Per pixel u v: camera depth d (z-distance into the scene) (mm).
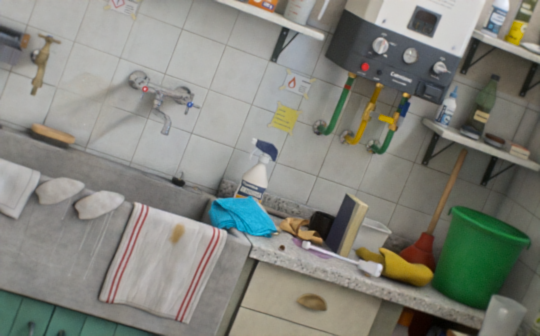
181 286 4134
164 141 4554
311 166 4705
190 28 4476
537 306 4497
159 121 4532
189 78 4519
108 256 4060
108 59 4437
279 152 4663
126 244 4055
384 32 4396
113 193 4027
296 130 4657
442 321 4863
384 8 4374
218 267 4154
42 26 4358
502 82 4796
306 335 4340
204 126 4574
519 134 4865
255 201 4413
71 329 4134
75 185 3972
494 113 4820
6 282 4005
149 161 4560
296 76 4605
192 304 4163
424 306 4359
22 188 3932
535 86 4831
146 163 4559
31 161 4376
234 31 4515
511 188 4882
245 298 4256
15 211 3945
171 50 4480
